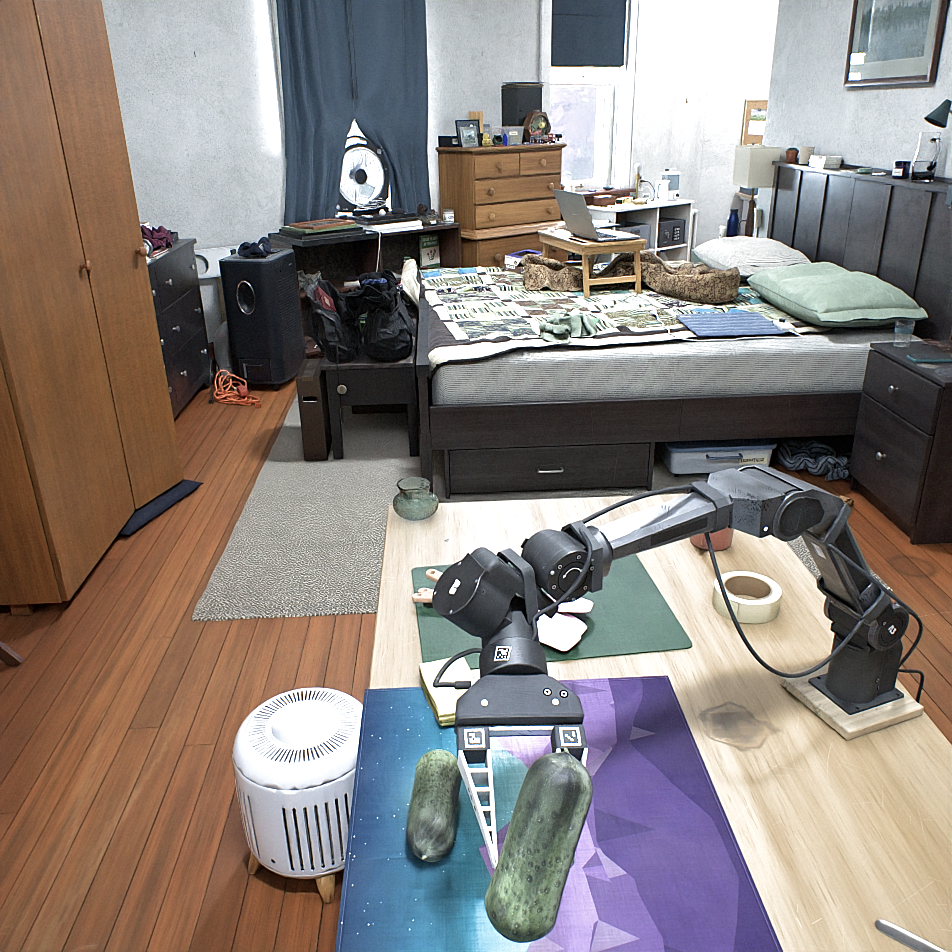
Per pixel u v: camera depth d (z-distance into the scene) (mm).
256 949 1640
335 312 3691
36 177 2615
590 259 4731
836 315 3389
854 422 3448
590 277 4355
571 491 3548
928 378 2906
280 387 4995
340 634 2623
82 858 1851
